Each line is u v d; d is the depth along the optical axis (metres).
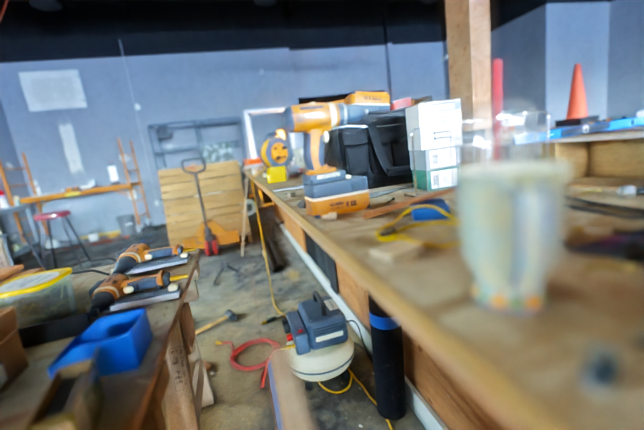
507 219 0.254
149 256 1.233
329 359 1.467
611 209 0.532
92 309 0.798
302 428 0.202
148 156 6.536
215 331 2.167
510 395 0.200
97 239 5.979
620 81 6.827
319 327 1.462
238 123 6.822
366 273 0.414
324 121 0.742
